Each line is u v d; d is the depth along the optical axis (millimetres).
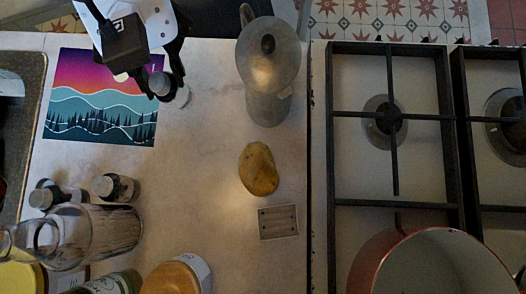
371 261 415
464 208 551
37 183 534
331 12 1623
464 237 390
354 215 551
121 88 589
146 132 571
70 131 572
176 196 548
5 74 609
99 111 580
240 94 585
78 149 566
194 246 530
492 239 542
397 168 526
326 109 578
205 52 603
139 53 285
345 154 573
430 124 584
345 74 605
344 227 547
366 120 583
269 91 395
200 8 1272
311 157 574
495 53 584
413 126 584
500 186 560
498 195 557
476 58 605
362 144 577
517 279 525
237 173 555
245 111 579
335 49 594
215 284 518
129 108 581
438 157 571
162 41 355
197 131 571
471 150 539
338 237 544
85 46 607
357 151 574
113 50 280
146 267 524
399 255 494
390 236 433
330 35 1596
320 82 602
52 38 611
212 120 575
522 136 552
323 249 540
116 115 578
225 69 596
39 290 405
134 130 572
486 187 560
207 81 591
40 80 589
